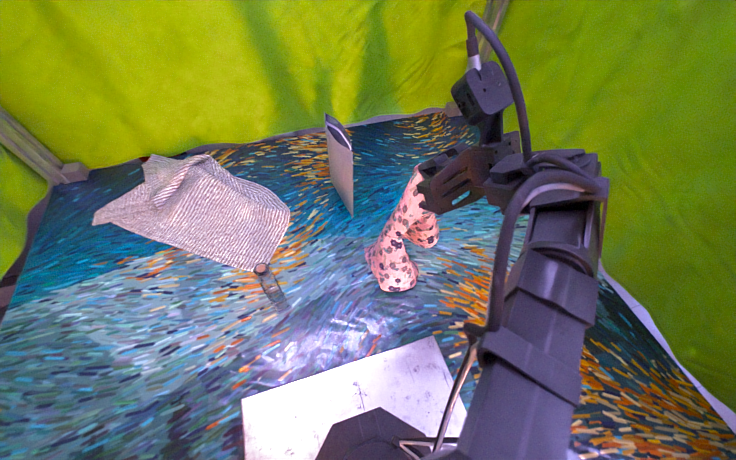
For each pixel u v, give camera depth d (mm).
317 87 858
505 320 178
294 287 650
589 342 603
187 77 739
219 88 767
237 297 632
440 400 527
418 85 946
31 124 710
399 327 608
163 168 796
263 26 700
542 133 788
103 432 492
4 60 598
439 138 959
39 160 727
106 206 741
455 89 289
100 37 616
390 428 494
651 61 525
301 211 770
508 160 289
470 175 340
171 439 490
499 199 297
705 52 468
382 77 907
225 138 897
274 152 895
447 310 632
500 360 158
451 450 134
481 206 800
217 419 508
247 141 910
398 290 633
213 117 836
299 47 763
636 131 585
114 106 734
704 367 550
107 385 531
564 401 148
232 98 795
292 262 685
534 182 164
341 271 676
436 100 1034
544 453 135
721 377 532
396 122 999
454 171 326
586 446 504
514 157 289
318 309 623
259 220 738
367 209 781
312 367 559
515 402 146
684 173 529
